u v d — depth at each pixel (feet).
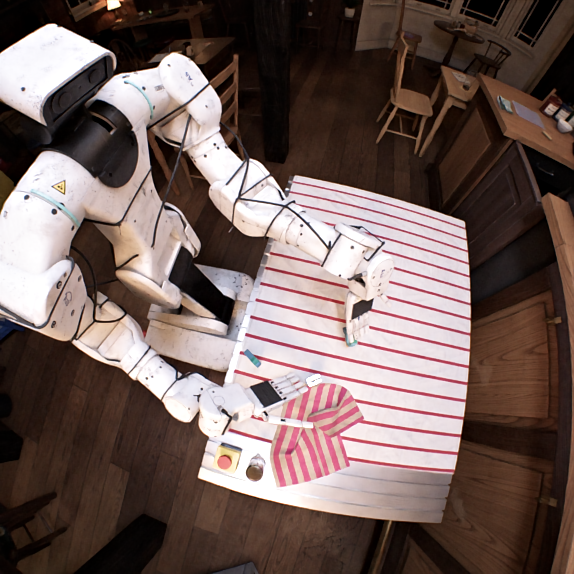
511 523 1.736
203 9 7.549
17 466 3.990
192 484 4.149
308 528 3.847
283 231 1.698
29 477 3.931
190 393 1.729
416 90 8.713
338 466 2.224
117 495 3.981
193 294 2.659
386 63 9.668
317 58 9.606
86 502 3.868
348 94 8.295
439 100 8.512
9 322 4.756
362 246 1.541
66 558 3.339
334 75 8.909
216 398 1.693
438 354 2.583
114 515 3.820
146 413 4.614
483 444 2.665
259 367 2.580
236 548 3.698
